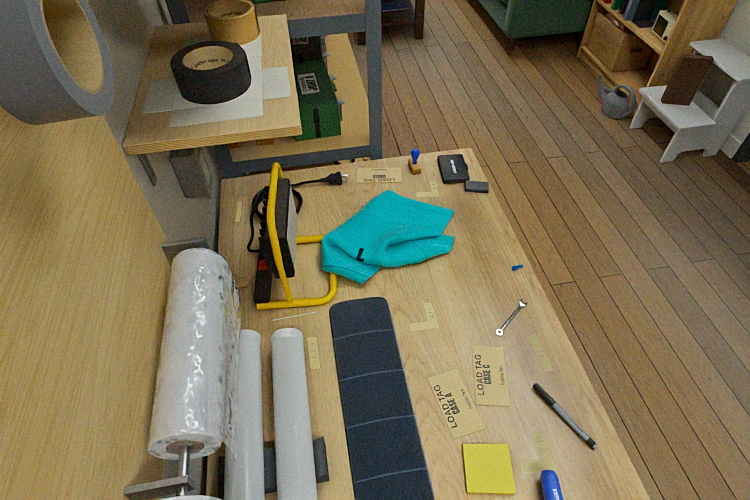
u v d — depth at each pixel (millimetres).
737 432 1688
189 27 938
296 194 1215
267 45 884
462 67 3394
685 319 1997
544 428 831
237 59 748
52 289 435
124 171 641
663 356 1886
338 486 774
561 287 2114
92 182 544
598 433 824
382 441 806
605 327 1977
